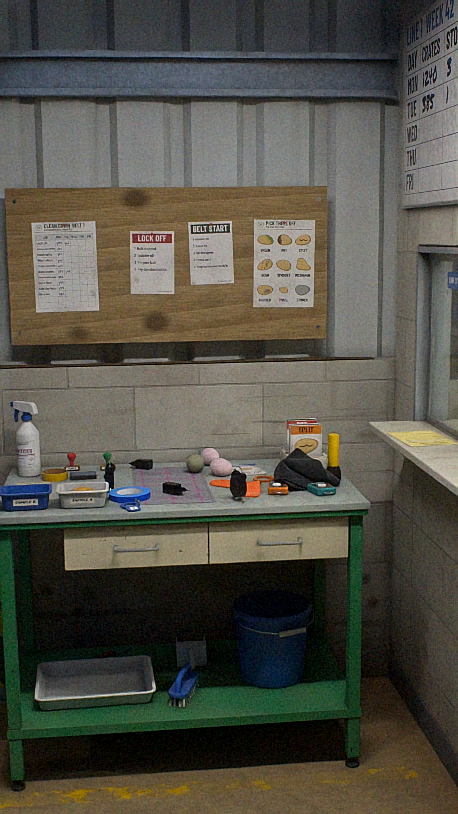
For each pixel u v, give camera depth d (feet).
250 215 11.032
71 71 10.770
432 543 10.352
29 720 9.835
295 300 11.250
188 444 11.438
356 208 11.393
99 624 11.685
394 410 11.639
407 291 10.971
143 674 10.830
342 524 9.673
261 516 9.507
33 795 9.680
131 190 10.840
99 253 10.916
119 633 11.732
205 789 9.764
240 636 10.537
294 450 10.574
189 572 11.702
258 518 9.507
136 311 11.070
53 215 10.792
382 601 12.042
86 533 9.398
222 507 9.470
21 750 9.692
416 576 10.954
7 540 9.320
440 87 9.488
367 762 10.230
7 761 10.321
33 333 10.982
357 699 10.006
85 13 10.704
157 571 11.655
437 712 10.340
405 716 11.192
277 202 11.042
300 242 11.145
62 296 10.949
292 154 11.207
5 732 10.923
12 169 10.890
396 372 11.505
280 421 11.516
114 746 10.604
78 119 10.880
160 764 10.239
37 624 11.599
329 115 11.248
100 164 11.076
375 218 11.437
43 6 10.639
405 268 11.019
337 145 11.246
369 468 11.735
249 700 10.217
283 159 11.205
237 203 10.994
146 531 9.461
